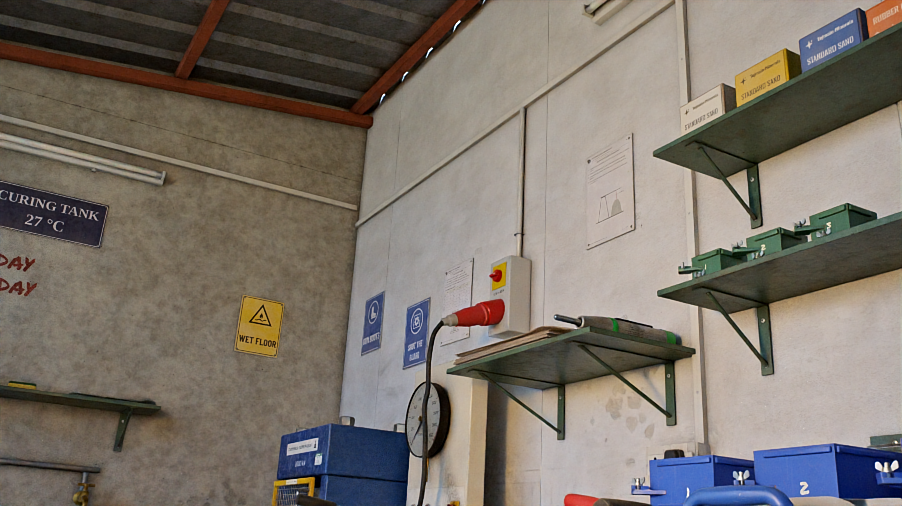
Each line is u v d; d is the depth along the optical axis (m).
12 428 3.195
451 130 3.472
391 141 4.040
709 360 1.955
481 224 3.070
